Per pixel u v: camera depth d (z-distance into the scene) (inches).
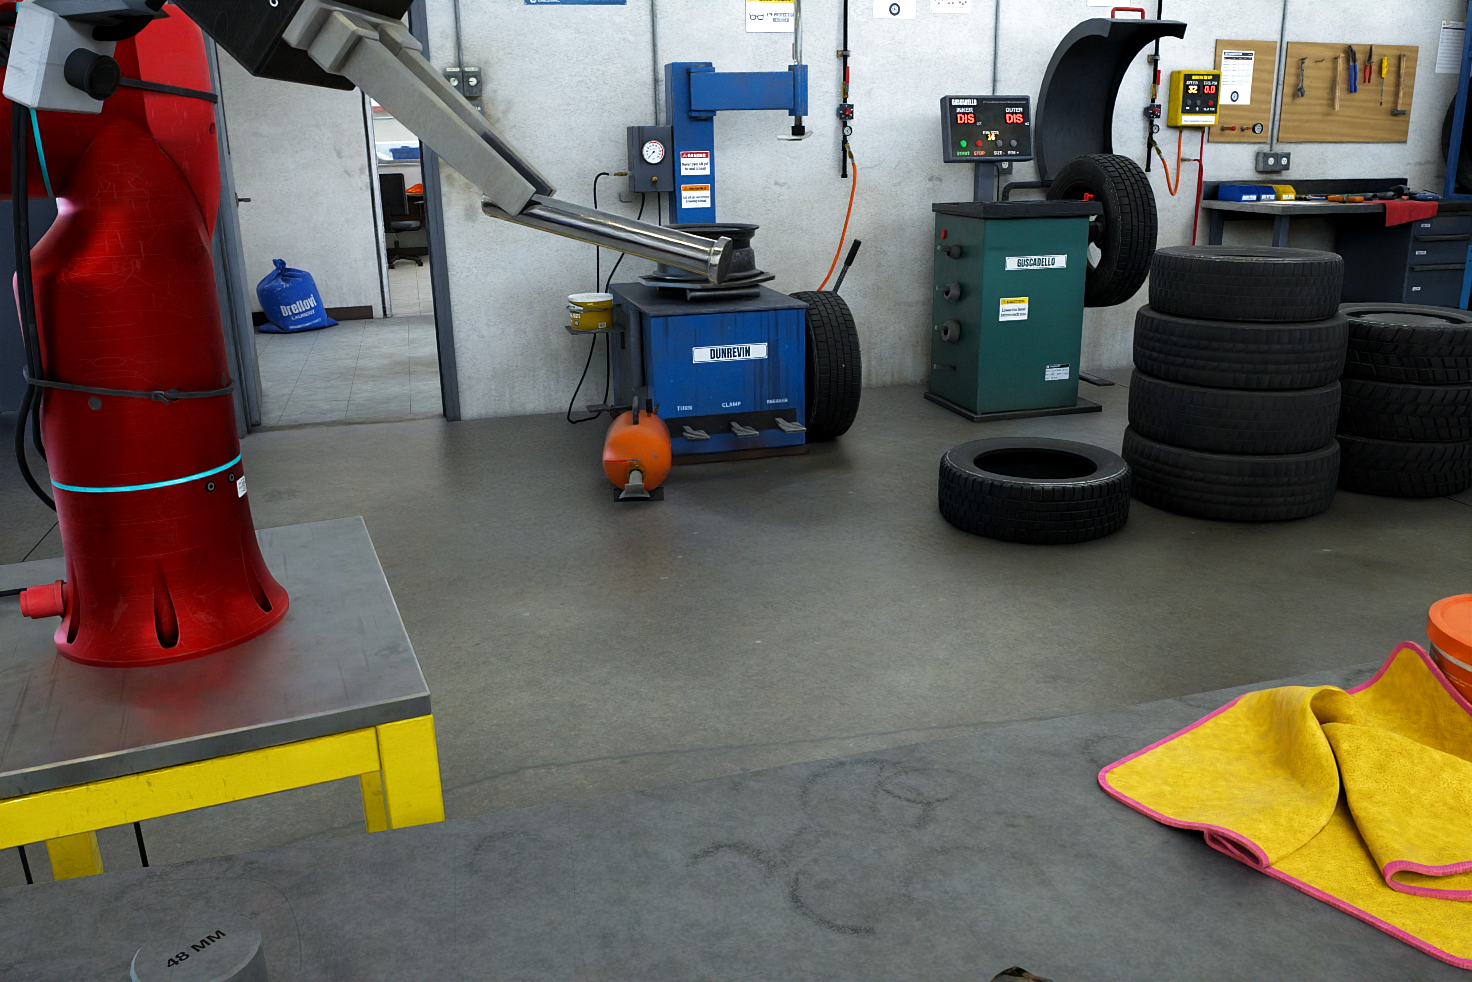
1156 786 25.11
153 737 26.00
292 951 20.45
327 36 14.60
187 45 27.27
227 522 30.88
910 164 218.52
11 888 22.19
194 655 30.01
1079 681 105.16
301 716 26.95
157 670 29.39
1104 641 113.35
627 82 199.77
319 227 322.59
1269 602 121.87
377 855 23.28
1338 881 21.69
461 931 20.98
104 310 27.56
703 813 24.63
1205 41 228.39
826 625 118.35
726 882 22.30
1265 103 235.73
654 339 169.70
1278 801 23.72
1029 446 156.82
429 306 356.25
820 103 210.33
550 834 23.95
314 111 313.62
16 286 27.87
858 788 25.48
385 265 330.55
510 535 146.98
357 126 317.82
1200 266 142.79
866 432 195.08
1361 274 241.37
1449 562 132.05
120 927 21.08
